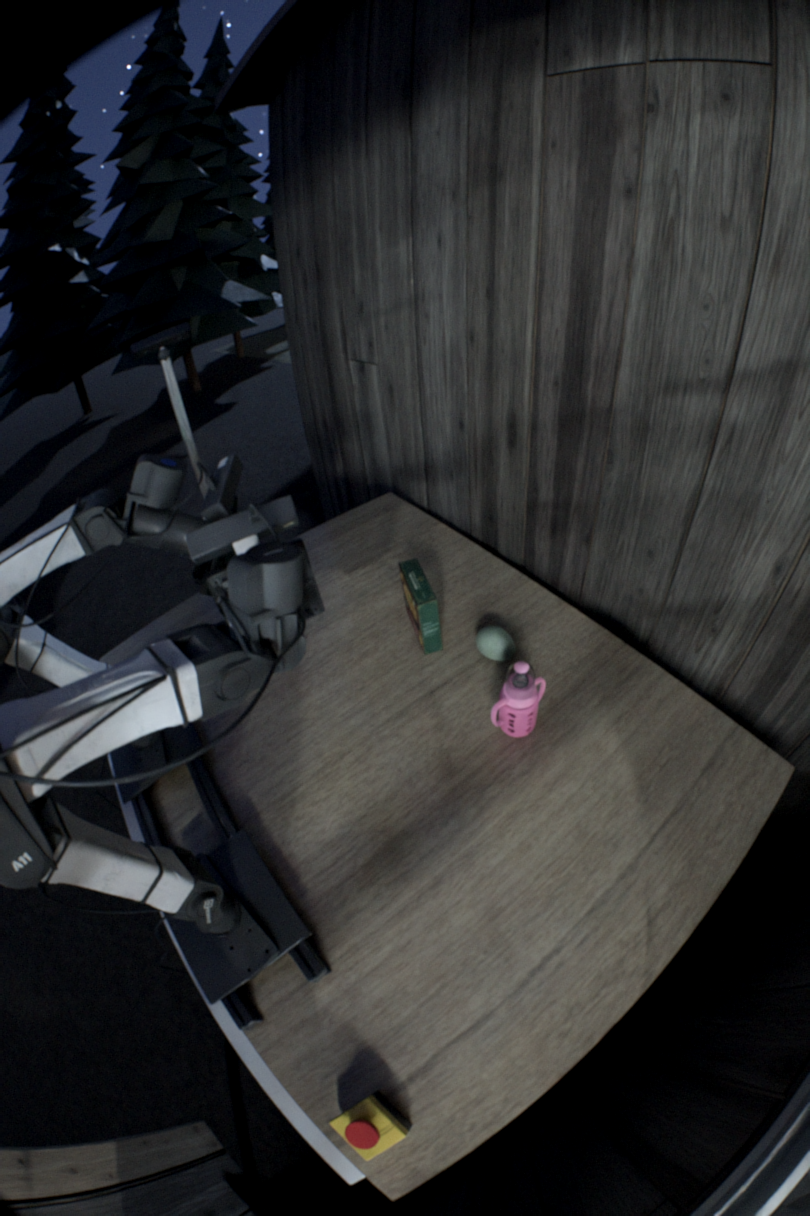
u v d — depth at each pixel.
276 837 0.613
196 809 0.625
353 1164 0.306
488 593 0.974
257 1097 0.765
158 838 0.555
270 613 0.377
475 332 0.780
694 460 0.638
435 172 0.545
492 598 0.964
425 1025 0.456
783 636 0.686
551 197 0.478
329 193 0.731
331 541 1.096
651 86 0.238
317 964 0.473
